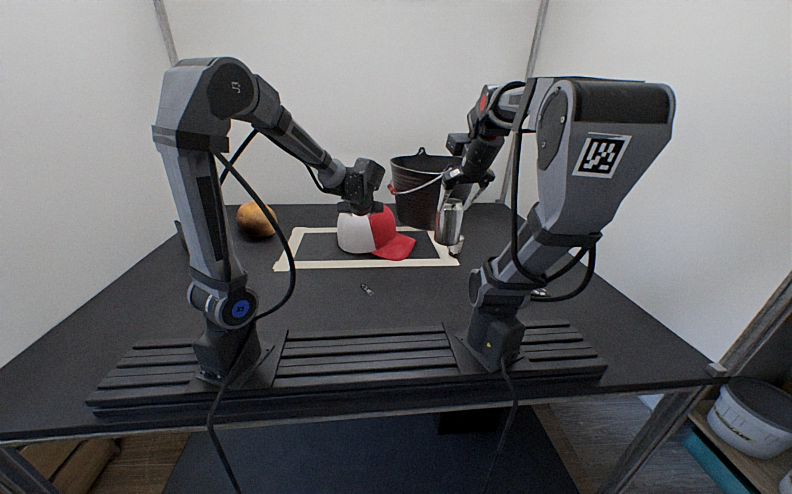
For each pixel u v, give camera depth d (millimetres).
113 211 765
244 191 1265
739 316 533
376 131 1202
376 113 1171
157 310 664
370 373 490
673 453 1258
